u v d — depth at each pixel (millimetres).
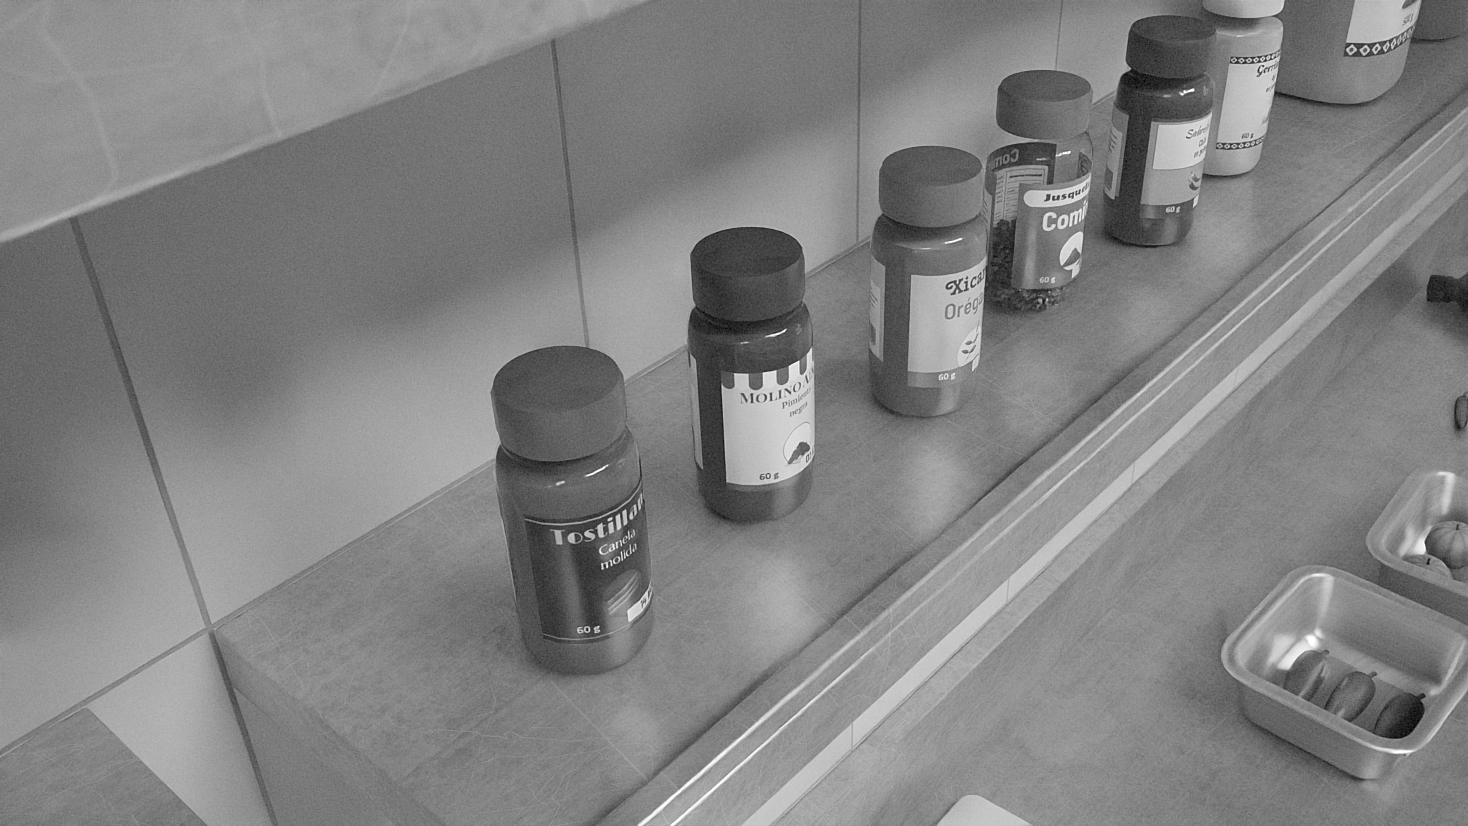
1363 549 1301
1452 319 1634
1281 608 1153
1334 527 1329
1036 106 634
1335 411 1488
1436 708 1048
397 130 514
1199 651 1199
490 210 561
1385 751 1018
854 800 976
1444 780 1073
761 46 650
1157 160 721
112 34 102
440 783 461
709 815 458
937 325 595
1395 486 1377
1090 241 761
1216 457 1320
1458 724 1119
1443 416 1472
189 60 107
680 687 493
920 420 625
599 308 630
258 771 574
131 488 483
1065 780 1088
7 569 459
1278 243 750
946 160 584
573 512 454
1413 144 820
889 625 509
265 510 530
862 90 722
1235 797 1067
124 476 479
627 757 467
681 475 598
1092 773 1093
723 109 646
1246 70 781
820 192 726
